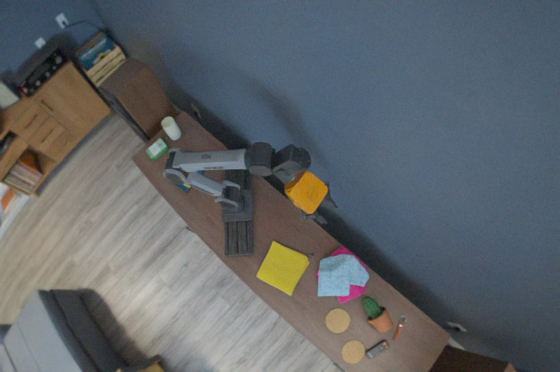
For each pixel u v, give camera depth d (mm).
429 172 528
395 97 449
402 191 662
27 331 952
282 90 716
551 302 433
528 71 225
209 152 659
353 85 506
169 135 1194
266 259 1014
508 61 240
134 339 1400
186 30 814
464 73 308
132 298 1503
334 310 937
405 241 863
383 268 1268
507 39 221
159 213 1729
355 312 943
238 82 868
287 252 1024
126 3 980
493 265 557
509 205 400
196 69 1043
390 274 1258
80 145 1960
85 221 1696
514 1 178
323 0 383
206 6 618
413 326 912
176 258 1615
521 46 211
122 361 1281
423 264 884
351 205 982
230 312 1496
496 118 315
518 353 746
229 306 1510
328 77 541
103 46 1629
